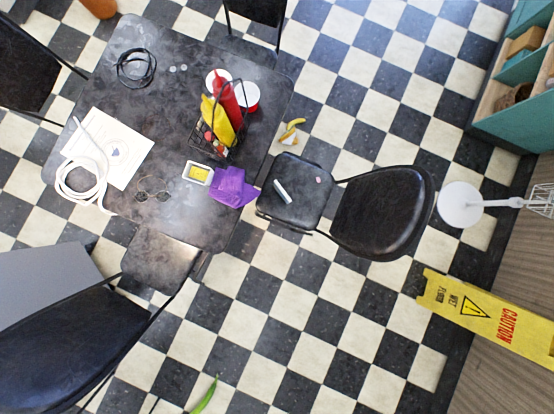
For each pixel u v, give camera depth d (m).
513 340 0.875
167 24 1.437
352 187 0.760
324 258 1.329
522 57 1.221
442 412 1.192
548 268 1.037
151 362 1.264
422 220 0.440
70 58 1.407
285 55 1.433
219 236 0.596
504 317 0.923
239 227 1.336
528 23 1.247
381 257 0.505
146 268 0.858
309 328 1.294
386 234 0.504
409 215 0.464
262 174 1.365
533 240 1.142
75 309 0.649
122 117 0.619
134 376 1.256
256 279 1.312
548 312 0.972
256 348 1.280
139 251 0.863
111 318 0.677
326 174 0.901
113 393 1.247
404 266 1.333
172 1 1.451
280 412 1.254
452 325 1.310
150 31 0.642
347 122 1.402
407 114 1.414
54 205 1.328
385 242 0.498
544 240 1.098
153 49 0.637
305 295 1.310
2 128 1.362
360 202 0.668
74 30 1.423
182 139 0.617
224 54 0.640
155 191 0.603
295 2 1.465
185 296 1.298
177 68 0.634
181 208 0.601
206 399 1.207
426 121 1.412
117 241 1.317
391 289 1.321
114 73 0.629
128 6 1.443
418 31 1.463
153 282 0.854
